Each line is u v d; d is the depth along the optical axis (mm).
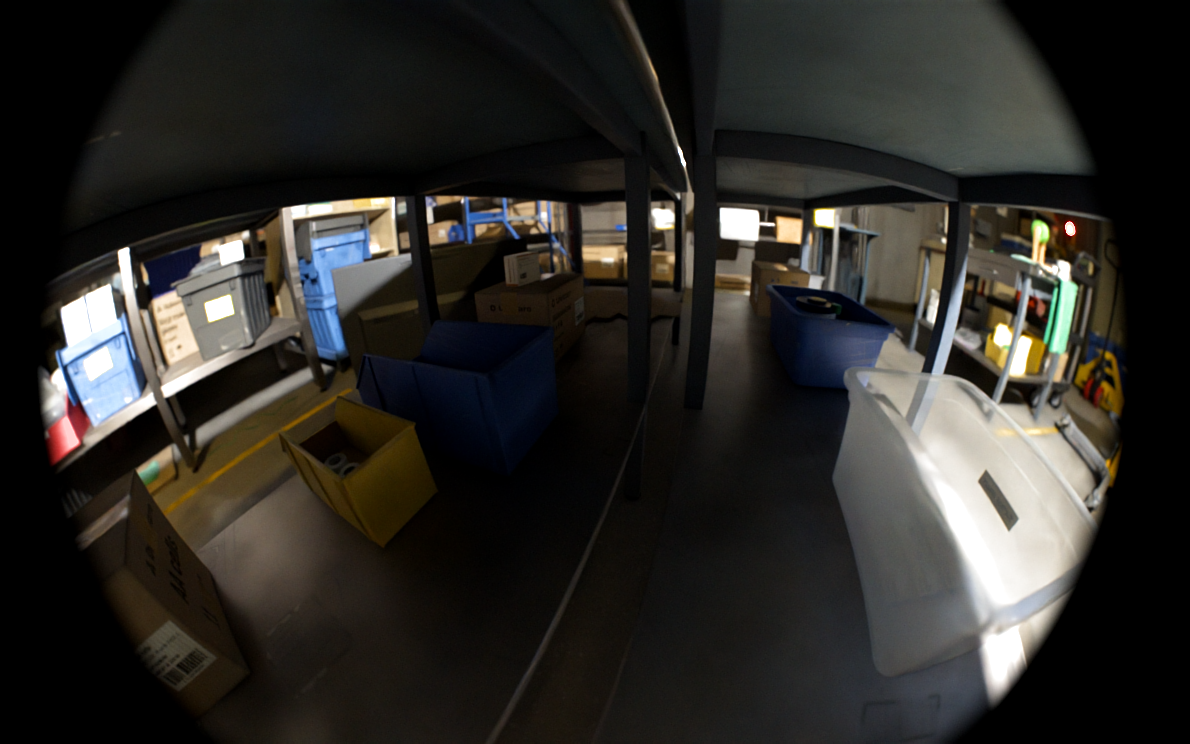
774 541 321
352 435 494
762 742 102
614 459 511
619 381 768
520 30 135
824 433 503
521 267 880
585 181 1147
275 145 232
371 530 314
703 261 530
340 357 1514
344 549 310
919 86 122
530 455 528
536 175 937
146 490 114
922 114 164
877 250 2325
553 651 414
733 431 552
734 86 265
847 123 279
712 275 533
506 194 1067
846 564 254
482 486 456
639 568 587
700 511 392
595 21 166
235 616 144
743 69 221
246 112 135
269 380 1484
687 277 3186
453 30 109
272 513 328
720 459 486
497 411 440
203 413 1030
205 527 439
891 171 339
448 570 312
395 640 211
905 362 1338
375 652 190
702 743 118
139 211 119
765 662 181
